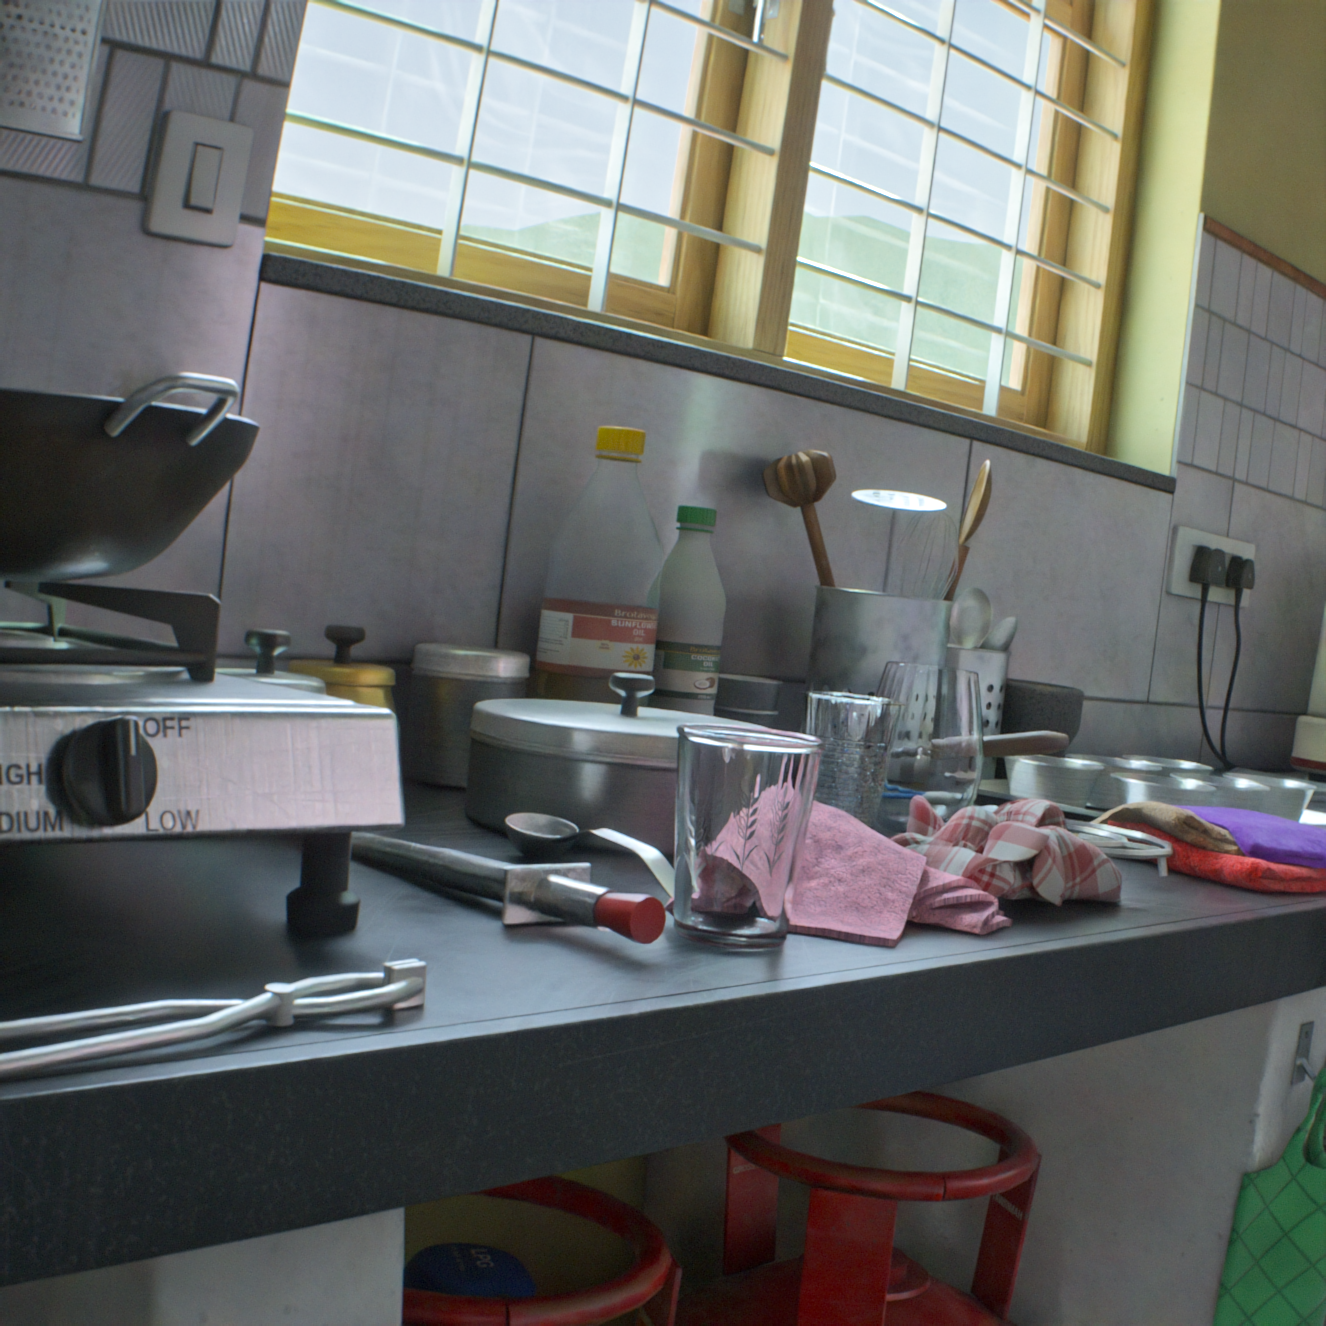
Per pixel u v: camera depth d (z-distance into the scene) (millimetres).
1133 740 2190
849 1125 1474
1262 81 2204
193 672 782
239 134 1065
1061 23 1990
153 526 743
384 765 735
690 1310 1212
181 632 778
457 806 1157
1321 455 2500
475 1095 614
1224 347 2215
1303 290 2373
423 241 1415
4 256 956
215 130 1050
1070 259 2180
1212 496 2251
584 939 794
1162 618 2197
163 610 775
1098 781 1602
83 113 919
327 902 735
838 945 856
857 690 1539
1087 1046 962
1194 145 2121
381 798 732
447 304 1249
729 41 1648
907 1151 1439
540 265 1525
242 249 1100
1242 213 2213
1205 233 2130
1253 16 2158
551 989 693
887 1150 1451
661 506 1478
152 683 742
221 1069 525
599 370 1391
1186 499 2197
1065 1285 1354
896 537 1512
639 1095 683
